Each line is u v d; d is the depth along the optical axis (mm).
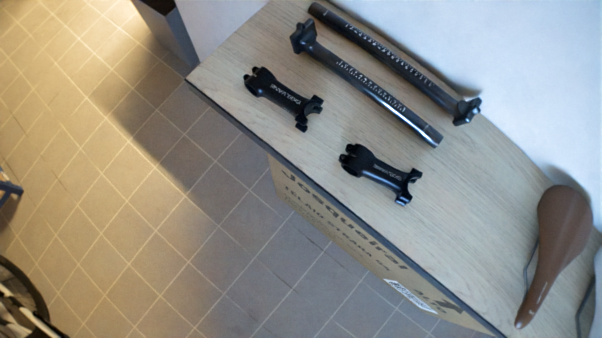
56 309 1375
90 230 1476
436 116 576
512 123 537
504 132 572
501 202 542
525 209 539
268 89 546
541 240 483
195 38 1345
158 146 1579
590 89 356
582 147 436
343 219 934
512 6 359
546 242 477
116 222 1490
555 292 502
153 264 1450
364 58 600
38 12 1801
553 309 495
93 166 1551
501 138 570
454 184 548
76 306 1385
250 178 1550
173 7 1621
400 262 878
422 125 543
